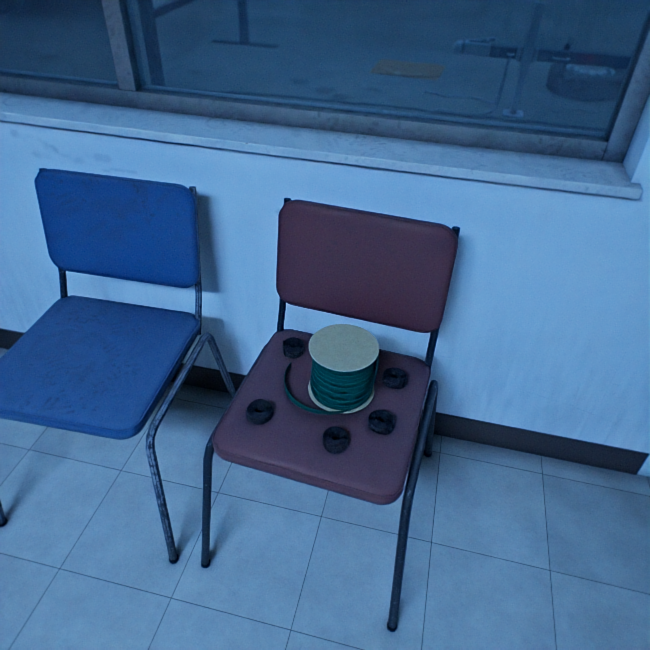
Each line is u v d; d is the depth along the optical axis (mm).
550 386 1568
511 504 1606
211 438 1238
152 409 1275
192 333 1452
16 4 6057
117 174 1473
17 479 1632
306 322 1636
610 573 1458
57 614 1347
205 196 1450
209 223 1500
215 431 1206
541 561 1477
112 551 1470
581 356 1481
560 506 1605
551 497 1627
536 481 1668
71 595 1382
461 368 1604
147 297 1726
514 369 1561
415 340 1580
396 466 1139
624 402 1541
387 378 1300
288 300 1401
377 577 1433
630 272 1304
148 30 3791
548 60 3887
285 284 1379
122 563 1446
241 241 1511
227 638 1314
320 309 1388
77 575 1420
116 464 1678
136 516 1549
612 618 1372
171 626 1331
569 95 4388
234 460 1170
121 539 1496
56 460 1685
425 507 1591
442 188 1285
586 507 1605
